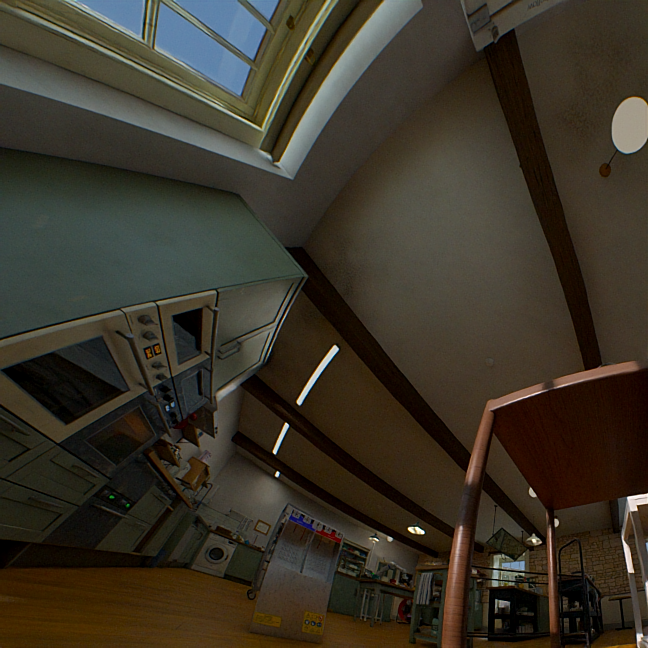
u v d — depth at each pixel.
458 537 0.258
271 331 0.601
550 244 0.941
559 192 0.628
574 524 5.986
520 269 1.231
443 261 1.049
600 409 0.399
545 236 0.951
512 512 4.819
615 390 0.358
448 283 1.250
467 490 0.294
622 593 5.169
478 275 1.236
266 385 1.353
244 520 2.147
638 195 0.589
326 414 2.192
